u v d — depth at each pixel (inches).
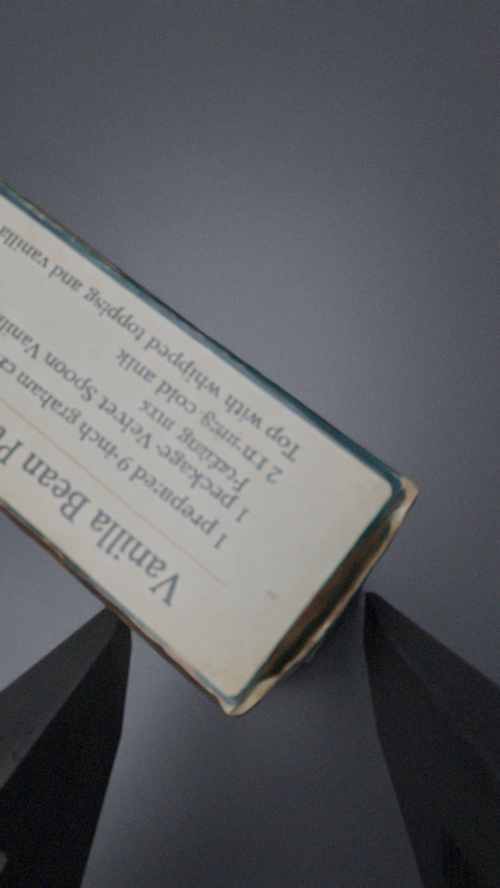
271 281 7.56
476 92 8.06
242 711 3.12
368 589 6.63
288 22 8.49
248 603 3.22
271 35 8.45
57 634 6.69
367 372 7.22
